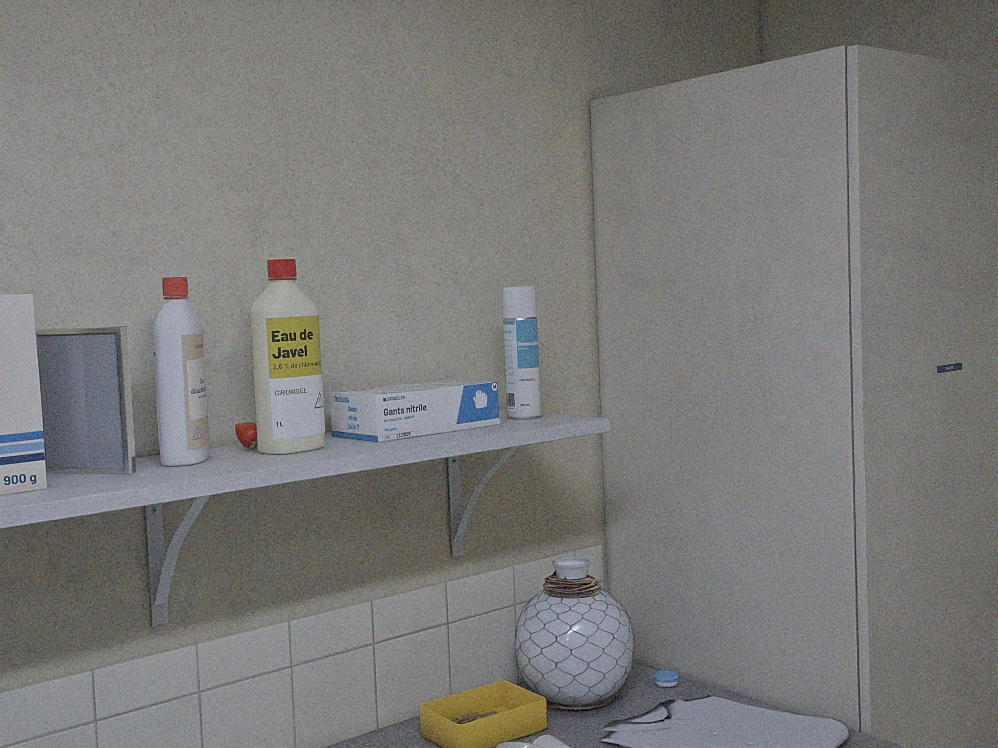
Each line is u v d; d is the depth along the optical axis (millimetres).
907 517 1844
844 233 1755
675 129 1994
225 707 1707
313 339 1600
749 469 1929
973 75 1929
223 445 1699
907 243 1820
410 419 1697
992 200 1982
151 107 1615
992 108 1972
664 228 2030
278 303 1566
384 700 1887
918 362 1851
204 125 1666
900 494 1829
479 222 1992
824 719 1772
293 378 1576
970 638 1978
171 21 1630
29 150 1513
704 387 1989
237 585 1720
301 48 1762
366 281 1848
